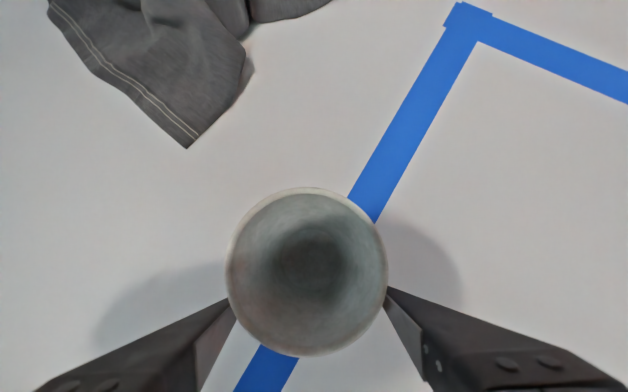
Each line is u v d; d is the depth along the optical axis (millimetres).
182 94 243
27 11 279
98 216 230
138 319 211
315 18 256
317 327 135
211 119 237
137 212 228
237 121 240
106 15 264
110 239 225
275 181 227
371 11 254
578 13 241
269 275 167
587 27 238
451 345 73
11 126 253
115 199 232
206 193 228
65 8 265
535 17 243
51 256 225
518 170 216
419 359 87
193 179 231
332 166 226
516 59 236
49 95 257
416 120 229
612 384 56
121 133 244
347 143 229
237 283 128
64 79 260
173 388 73
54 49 267
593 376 57
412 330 92
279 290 167
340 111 236
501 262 203
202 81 240
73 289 219
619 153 214
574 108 224
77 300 217
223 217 223
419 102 233
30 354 211
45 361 209
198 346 88
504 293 199
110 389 63
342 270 185
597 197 209
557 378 57
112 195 233
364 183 221
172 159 236
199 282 214
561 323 193
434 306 104
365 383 193
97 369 72
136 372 69
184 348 83
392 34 248
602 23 237
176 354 79
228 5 258
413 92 235
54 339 212
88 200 233
